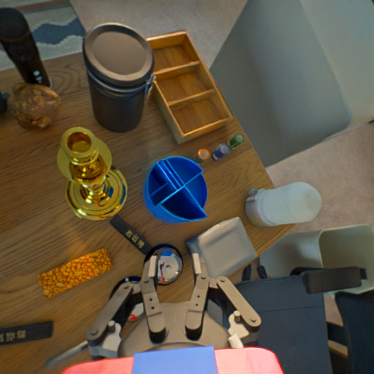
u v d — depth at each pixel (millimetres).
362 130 1989
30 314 377
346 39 627
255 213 515
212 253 435
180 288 470
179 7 1554
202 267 240
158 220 481
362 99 598
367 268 1100
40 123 408
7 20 301
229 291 200
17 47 326
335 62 588
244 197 563
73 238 421
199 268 233
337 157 1810
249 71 826
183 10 1561
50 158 432
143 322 172
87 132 224
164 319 175
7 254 382
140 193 479
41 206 412
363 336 775
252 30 750
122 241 449
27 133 427
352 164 1856
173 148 523
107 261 420
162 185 477
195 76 573
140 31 1413
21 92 375
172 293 462
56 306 392
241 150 587
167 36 528
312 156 1715
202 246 430
